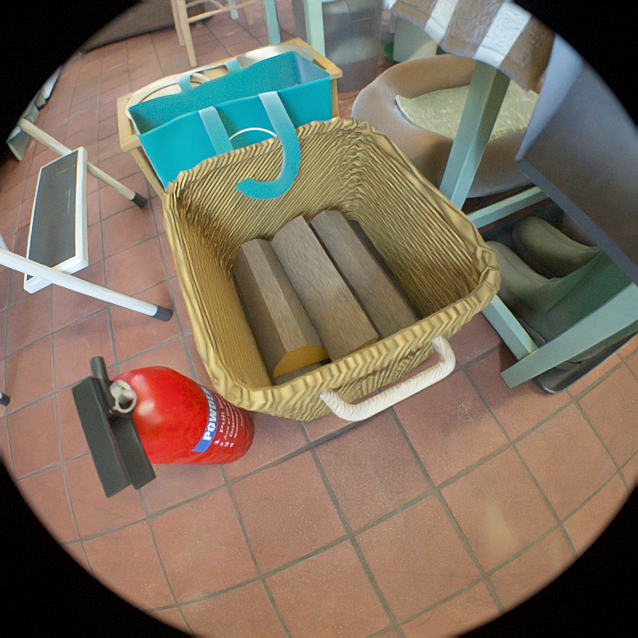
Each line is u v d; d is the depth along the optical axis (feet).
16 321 2.290
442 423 1.761
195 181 1.459
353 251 1.618
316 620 1.341
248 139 1.942
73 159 1.992
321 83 1.767
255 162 1.537
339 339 1.383
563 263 1.970
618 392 1.737
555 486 1.545
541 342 1.826
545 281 1.786
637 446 1.566
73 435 1.843
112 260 2.501
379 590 1.400
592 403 1.728
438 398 1.828
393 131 2.292
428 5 0.697
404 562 1.451
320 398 1.093
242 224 1.807
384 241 1.828
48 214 1.734
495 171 2.159
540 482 1.566
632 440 1.589
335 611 1.359
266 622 1.342
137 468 0.812
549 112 0.735
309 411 1.335
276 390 0.929
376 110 2.411
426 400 1.828
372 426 1.786
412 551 1.473
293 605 1.383
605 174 0.686
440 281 1.458
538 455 1.633
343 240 1.649
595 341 1.116
